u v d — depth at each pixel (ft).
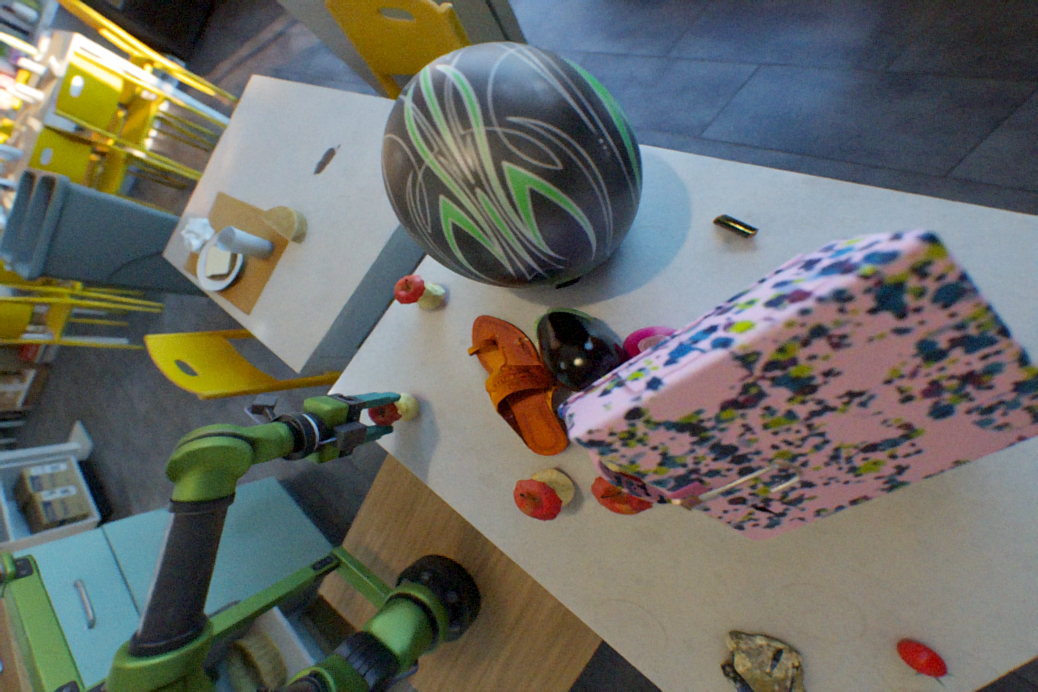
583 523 1.424
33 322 11.139
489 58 0.837
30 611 1.577
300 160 2.557
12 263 4.441
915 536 1.012
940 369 0.709
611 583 1.356
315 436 1.248
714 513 0.944
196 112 6.860
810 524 1.116
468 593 2.118
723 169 1.325
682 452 0.825
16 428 13.193
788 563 1.130
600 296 1.485
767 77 3.394
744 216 1.280
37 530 8.097
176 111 9.531
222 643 3.839
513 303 1.666
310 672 1.407
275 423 1.234
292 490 5.789
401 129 0.924
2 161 7.310
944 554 0.984
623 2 4.125
